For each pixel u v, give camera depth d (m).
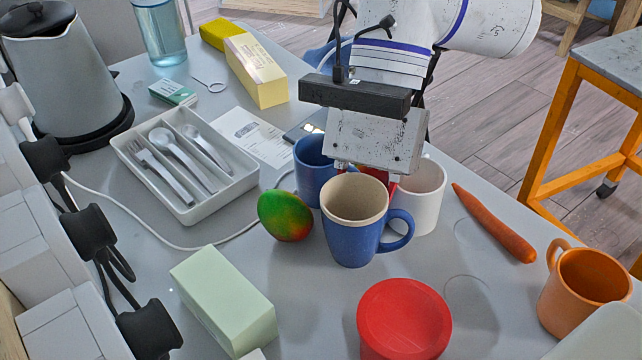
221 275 0.597
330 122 0.644
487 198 0.765
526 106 2.110
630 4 2.044
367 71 0.596
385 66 0.584
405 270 0.674
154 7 0.964
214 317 0.556
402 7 0.569
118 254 0.701
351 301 0.643
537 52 2.420
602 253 0.572
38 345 0.271
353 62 0.611
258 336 0.576
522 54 2.411
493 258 0.684
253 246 0.712
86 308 0.287
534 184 1.394
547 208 1.694
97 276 0.684
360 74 0.603
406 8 0.570
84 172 0.838
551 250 0.626
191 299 0.587
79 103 0.827
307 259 0.693
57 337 0.274
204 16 2.814
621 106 2.089
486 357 0.583
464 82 2.255
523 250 0.659
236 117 0.934
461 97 2.172
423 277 0.665
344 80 0.544
